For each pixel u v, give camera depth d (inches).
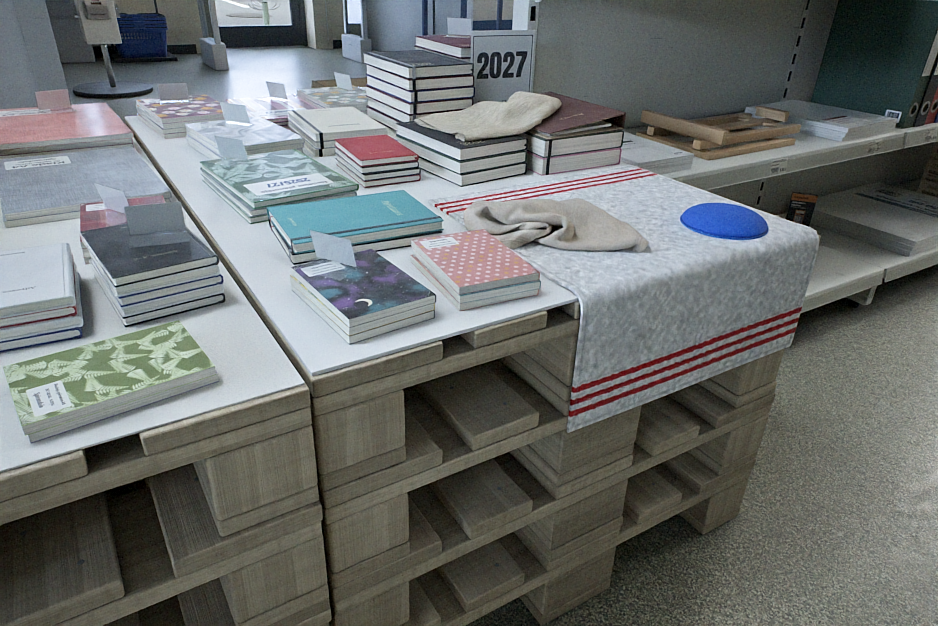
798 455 57.42
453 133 47.34
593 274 33.48
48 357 24.65
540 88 64.24
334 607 31.34
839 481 54.76
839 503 52.57
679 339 36.71
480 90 57.45
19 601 23.32
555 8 61.48
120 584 24.20
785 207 94.32
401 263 34.53
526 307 30.64
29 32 81.84
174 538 25.81
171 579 25.24
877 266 78.92
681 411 44.80
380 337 27.92
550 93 56.65
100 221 35.39
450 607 37.60
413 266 34.25
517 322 30.00
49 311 26.64
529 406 33.81
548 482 37.37
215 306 30.05
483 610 37.89
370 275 30.42
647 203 43.40
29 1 80.68
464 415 33.00
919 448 58.82
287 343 27.69
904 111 74.20
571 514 38.55
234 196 40.24
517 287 30.90
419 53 58.19
